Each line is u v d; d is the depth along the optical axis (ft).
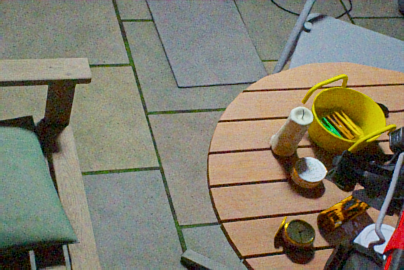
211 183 4.519
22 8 8.336
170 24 8.652
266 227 4.406
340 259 3.924
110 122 7.598
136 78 8.065
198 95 8.098
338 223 4.398
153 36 8.516
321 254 4.372
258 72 8.474
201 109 7.990
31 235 4.812
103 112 7.660
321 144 4.852
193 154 7.573
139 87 7.993
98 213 6.896
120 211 6.962
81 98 7.712
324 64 5.410
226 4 9.092
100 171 7.204
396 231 3.192
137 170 7.307
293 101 5.106
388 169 3.724
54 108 5.498
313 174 4.615
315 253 4.367
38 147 5.296
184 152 7.564
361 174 3.827
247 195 4.522
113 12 8.618
